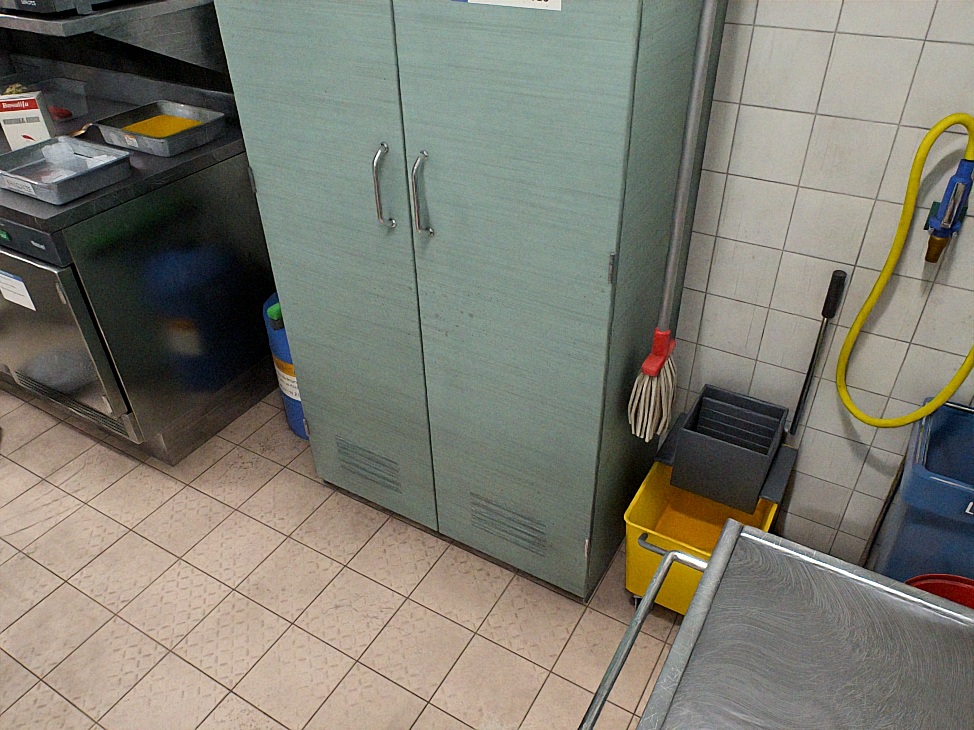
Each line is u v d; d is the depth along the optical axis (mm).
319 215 1642
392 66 1336
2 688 1765
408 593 1960
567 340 1461
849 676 785
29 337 2153
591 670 1770
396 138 1418
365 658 1809
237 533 2142
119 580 2016
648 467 2107
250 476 2332
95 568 2050
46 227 1799
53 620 1916
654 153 1322
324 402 2024
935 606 844
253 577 2014
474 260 1477
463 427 1770
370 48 1341
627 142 1190
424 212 1479
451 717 1683
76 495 2281
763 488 1746
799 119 1495
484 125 1301
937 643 814
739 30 1467
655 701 759
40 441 2490
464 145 1345
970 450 1627
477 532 1970
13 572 2045
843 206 1539
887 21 1335
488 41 1214
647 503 1841
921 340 1600
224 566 2046
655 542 1681
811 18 1393
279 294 1872
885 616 843
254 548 2096
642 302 1541
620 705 1698
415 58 1303
